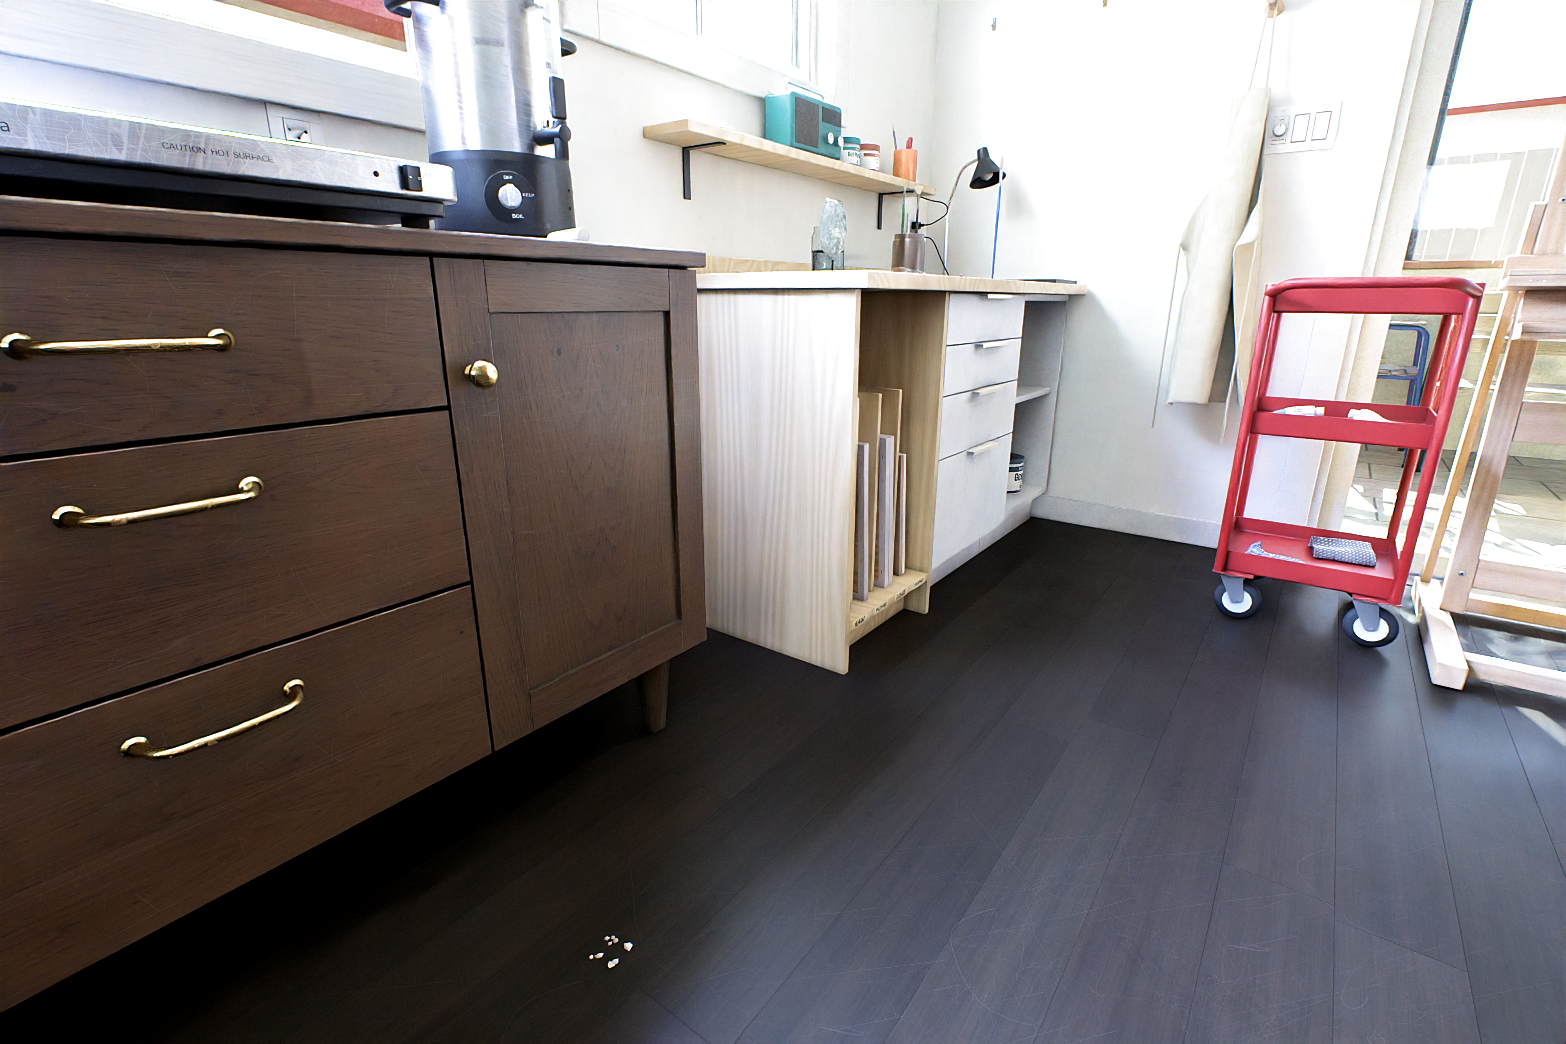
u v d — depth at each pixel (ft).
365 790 2.733
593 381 3.287
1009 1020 2.598
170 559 2.134
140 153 1.915
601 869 3.275
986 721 4.443
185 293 2.057
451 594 2.877
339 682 2.587
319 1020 2.584
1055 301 7.837
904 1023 2.585
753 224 6.181
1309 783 3.887
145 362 2.013
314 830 2.606
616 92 4.857
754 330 4.768
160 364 2.040
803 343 4.565
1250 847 3.429
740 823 3.567
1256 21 6.460
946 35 8.034
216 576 2.234
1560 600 5.256
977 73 7.933
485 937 2.923
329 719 2.581
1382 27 5.962
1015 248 8.112
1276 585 6.601
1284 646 5.432
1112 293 7.637
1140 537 7.920
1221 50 6.651
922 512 5.752
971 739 4.260
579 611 3.455
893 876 3.244
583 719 4.439
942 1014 2.619
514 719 3.228
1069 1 7.270
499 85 3.221
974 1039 2.531
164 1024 2.567
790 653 5.231
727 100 5.687
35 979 2.053
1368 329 6.609
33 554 1.900
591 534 3.432
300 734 2.511
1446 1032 2.564
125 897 2.189
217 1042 2.506
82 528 1.968
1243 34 6.533
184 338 1.965
